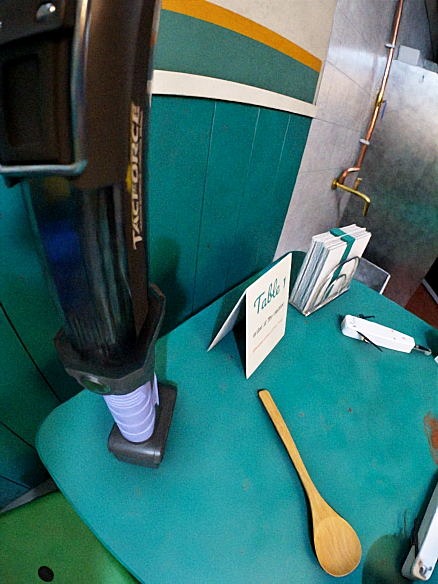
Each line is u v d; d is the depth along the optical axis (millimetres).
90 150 52
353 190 1116
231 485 218
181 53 335
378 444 259
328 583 141
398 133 1140
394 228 1404
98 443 229
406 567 135
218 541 175
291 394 306
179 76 346
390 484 219
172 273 638
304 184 936
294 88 584
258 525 189
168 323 744
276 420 265
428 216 1226
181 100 387
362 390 319
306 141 761
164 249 572
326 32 519
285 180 799
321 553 162
